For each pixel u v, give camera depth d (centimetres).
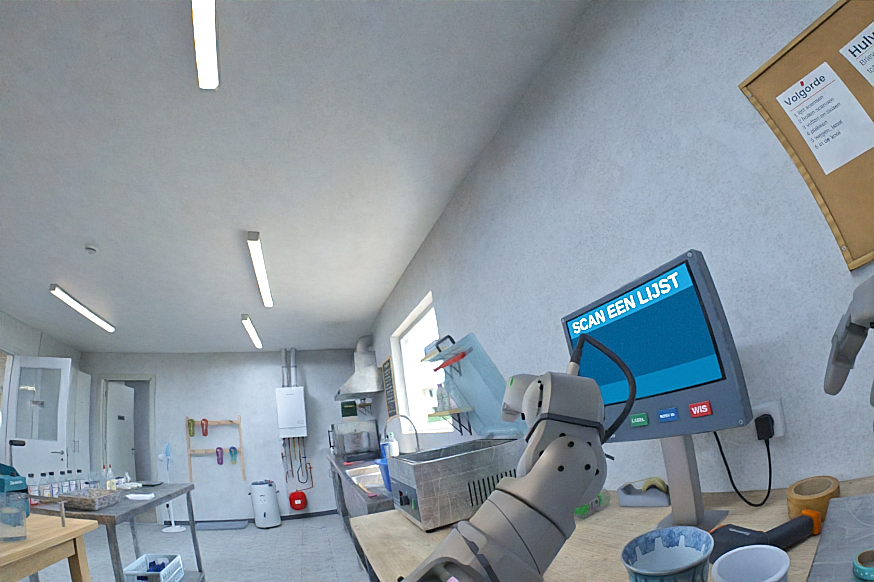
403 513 102.8
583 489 17.4
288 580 193.2
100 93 70.5
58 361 203.7
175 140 107.4
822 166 39.3
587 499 17.5
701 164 66.4
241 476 368.1
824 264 42.1
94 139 85.6
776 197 50.5
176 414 355.5
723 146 60.3
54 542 43.0
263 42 84.4
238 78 93.9
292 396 417.9
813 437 41.7
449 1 86.6
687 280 50.4
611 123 91.0
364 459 306.9
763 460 51.1
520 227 136.7
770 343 53.1
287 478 395.8
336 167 154.2
